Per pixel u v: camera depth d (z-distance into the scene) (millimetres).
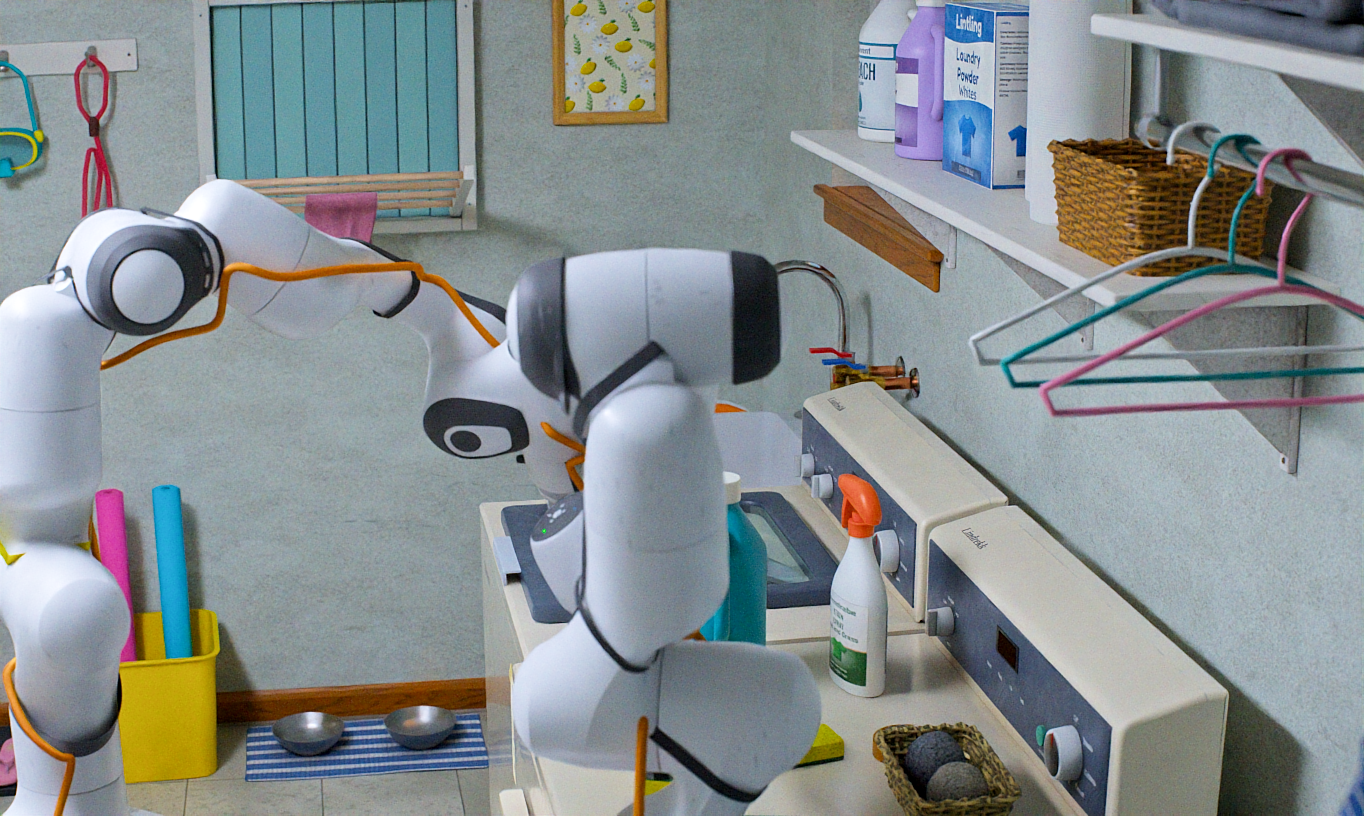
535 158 4499
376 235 4476
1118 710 2076
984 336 1664
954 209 2443
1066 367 2779
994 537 2605
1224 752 2306
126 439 4483
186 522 4555
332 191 4083
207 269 1838
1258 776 2215
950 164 2743
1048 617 2335
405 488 4631
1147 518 2517
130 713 4283
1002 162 2593
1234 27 1525
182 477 4528
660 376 1505
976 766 2241
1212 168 1580
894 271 3600
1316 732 2073
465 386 2016
